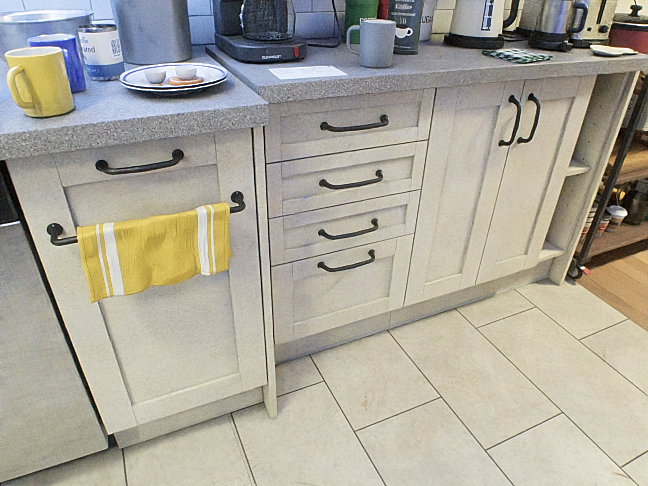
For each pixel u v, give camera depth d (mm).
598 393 1412
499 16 1310
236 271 1002
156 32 1015
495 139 1304
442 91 1144
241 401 1323
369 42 1034
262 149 880
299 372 1467
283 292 1262
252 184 912
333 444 1252
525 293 1833
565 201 1743
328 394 1395
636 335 1636
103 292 831
